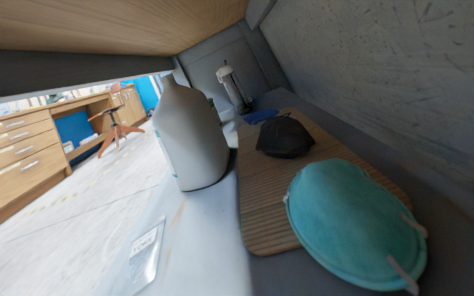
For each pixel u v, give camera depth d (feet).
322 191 0.569
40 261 1.837
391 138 0.962
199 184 1.101
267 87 2.710
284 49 2.018
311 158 0.906
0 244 2.791
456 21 0.471
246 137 1.477
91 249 1.641
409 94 0.719
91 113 8.610
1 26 0.680
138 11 1.051
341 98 1.285
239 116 2.126
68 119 7.714
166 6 1.155
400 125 0.850
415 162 0.659
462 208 0.485
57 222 2.573
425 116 0.697
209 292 0.570
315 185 0.596
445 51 0.527
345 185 0.560
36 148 4.935
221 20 2.189
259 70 2.740
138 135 6.788
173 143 1.150
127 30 1.227
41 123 5.323
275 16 1.779
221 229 0.770
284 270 0.535
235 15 2.279
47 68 0.953
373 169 0.696
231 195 0.937
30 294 1.456
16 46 0.836
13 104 6.145
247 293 0.524
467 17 0.447
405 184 0.605
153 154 3.564
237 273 0.585
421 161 0.833
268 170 0.970
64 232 2.190
